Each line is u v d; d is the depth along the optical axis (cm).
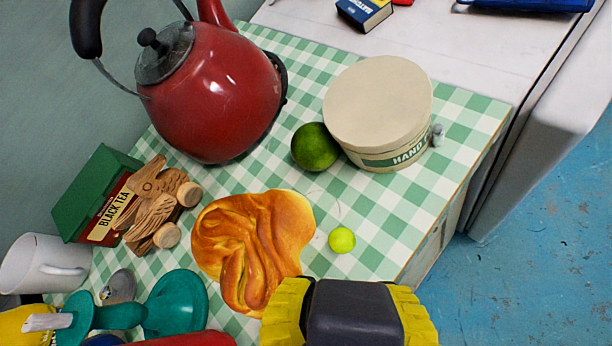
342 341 6.4
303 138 29.6
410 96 24.6
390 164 27.8
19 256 42.9
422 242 26.8
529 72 29.7
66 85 41.6
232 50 32.7
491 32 33.3
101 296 37.3
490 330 85.3
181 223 39.9
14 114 39.0
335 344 6.4
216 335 24.6
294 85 40.9
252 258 28.2
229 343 25.1
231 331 30.6
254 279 27.5
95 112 45.9
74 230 37.8
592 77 27.4
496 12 34.1
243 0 54.6
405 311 13.2
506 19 33.2
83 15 24.5
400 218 27.8
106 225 40.9
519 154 35.6
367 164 28.8
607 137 91.4
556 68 30.2
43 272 37.8
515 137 35.2
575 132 27.0
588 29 29.7
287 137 37.8
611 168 87.9
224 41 32.5
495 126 27.3
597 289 79.0
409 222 27.3
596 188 87.6
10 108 38.4
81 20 24.4
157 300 31.5
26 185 43.9
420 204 27.5
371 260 27.4
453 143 28.4
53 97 41.1
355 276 27.5
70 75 41.3
